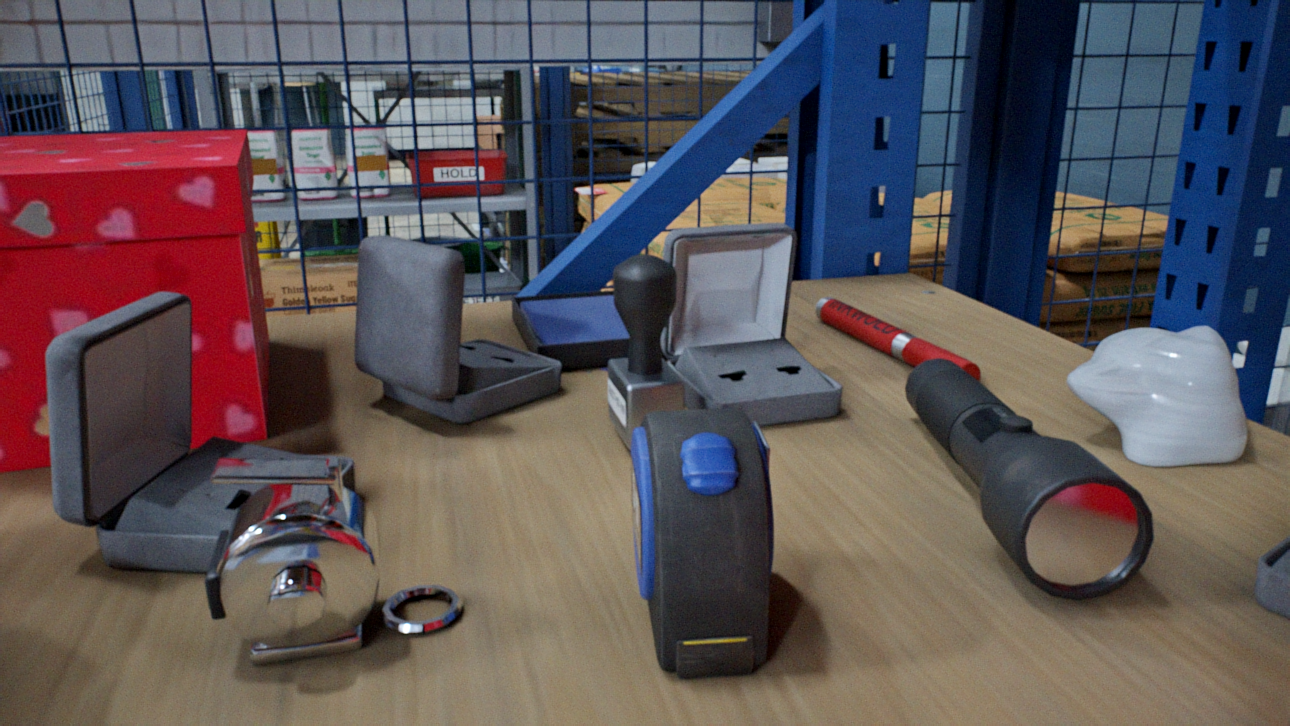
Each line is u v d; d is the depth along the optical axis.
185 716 0.269
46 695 0.278
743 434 0.287
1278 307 0.877
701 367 0.484
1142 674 0.285
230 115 3.100
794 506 0.387
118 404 0.361
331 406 0.493
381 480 0.411
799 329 0.620
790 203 0.796
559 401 0.499
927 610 0.317
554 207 3.468
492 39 0.846
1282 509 0.384
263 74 3.207
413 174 3.004
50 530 0.370
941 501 0.391
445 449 0.442
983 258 0.987
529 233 3.037
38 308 0.405
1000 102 0.939
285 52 0.807
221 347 0.434
